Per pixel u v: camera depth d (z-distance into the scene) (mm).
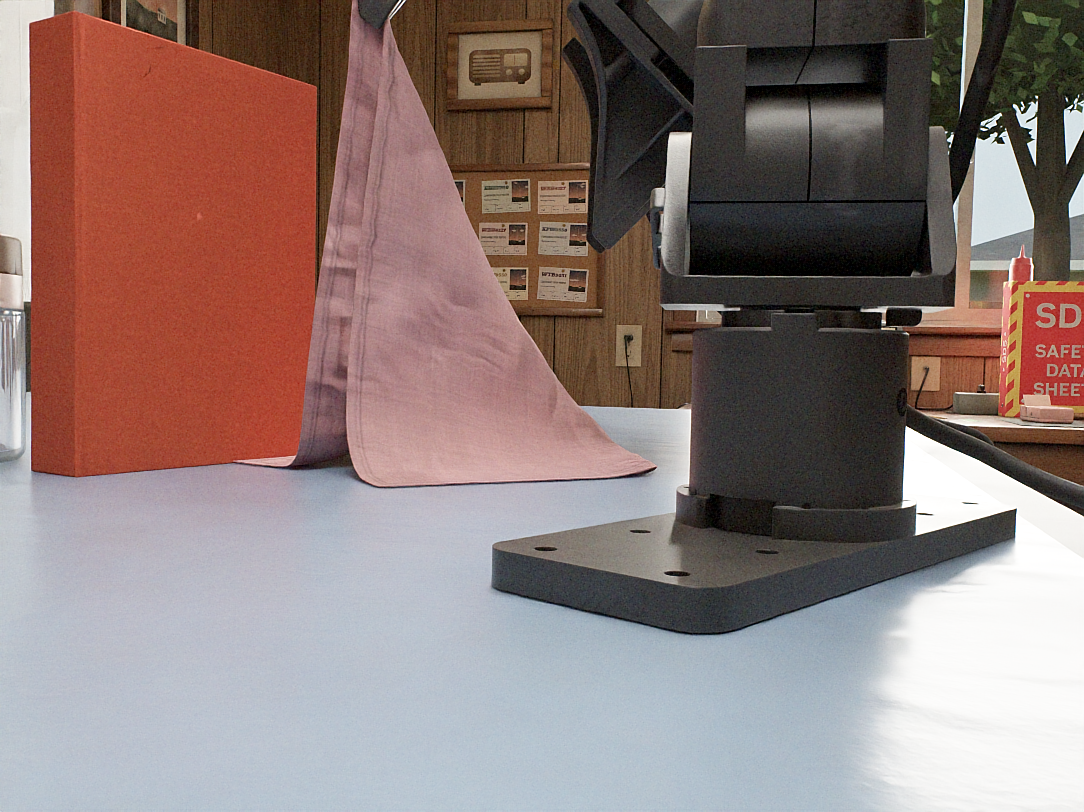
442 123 2973
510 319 575
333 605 244
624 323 2883
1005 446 2060
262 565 288
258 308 553
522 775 148
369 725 167
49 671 192
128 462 493
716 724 171
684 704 180
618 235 550
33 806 136
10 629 220
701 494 307
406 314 530
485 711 174
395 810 136
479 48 2934
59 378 476
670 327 2821
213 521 360
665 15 551
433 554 309
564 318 2919
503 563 261
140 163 492
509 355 568
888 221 303
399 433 514
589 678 193
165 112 502
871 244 308
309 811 136
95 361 477
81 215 469
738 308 322
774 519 286
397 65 541
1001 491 521
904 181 299
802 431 286
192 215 517
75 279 468
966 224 2789
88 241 472
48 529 339
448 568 289
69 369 472
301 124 573
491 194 2937
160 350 505
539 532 351
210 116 524
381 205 528
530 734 164
